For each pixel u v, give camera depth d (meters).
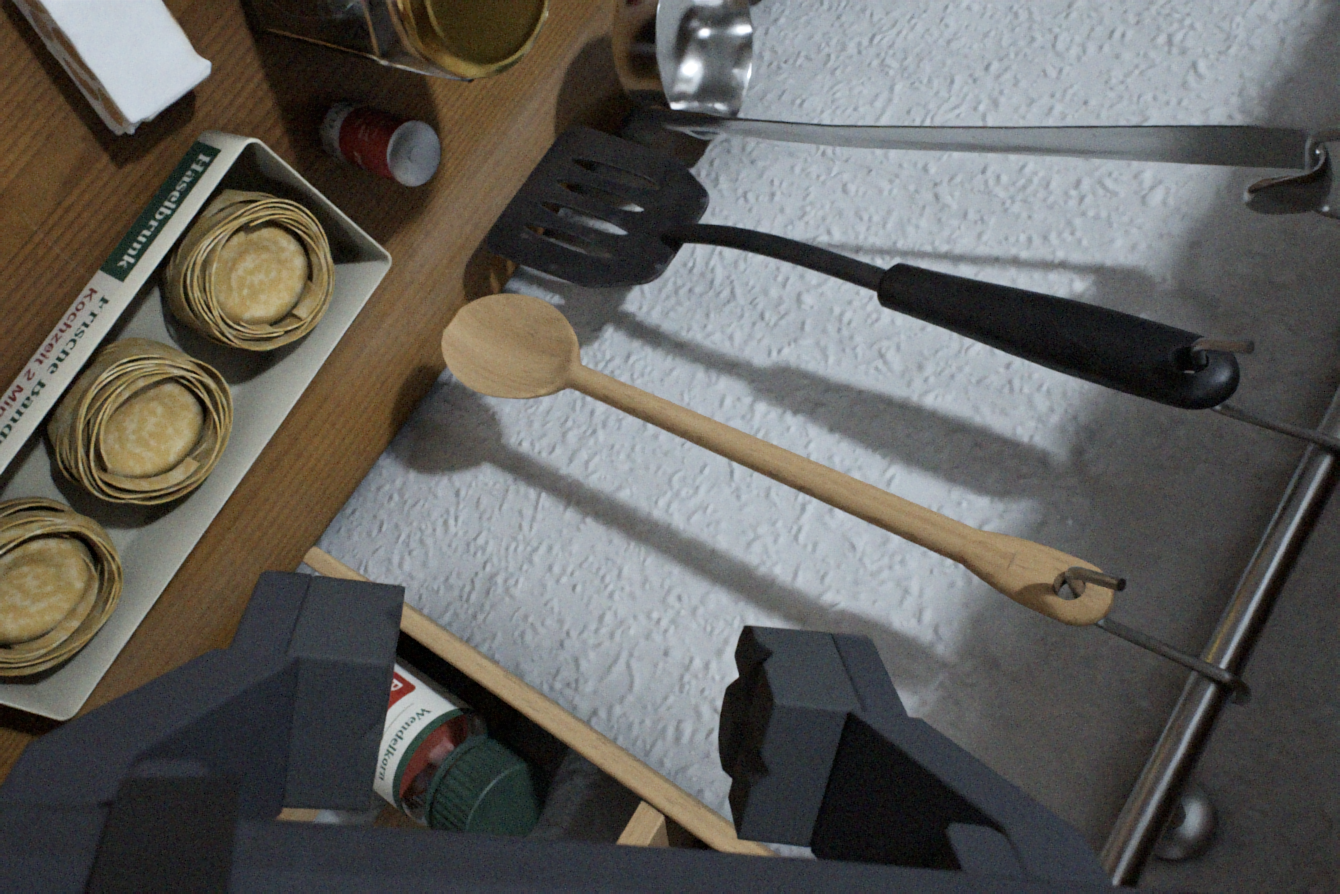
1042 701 0.406
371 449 0.579
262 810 0.115
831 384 0.504
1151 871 0.368
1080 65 0.535
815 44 0.612
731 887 0.083
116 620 0.482
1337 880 0.349
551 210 0.616
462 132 0.558
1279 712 0.376
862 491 0.391
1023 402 0.464
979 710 0.413
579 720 0.433
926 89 0.566
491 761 0.425
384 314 0.558
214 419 0.476
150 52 0.416
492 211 0.587
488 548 0.537
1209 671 0.343
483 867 0.080
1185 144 0.414
